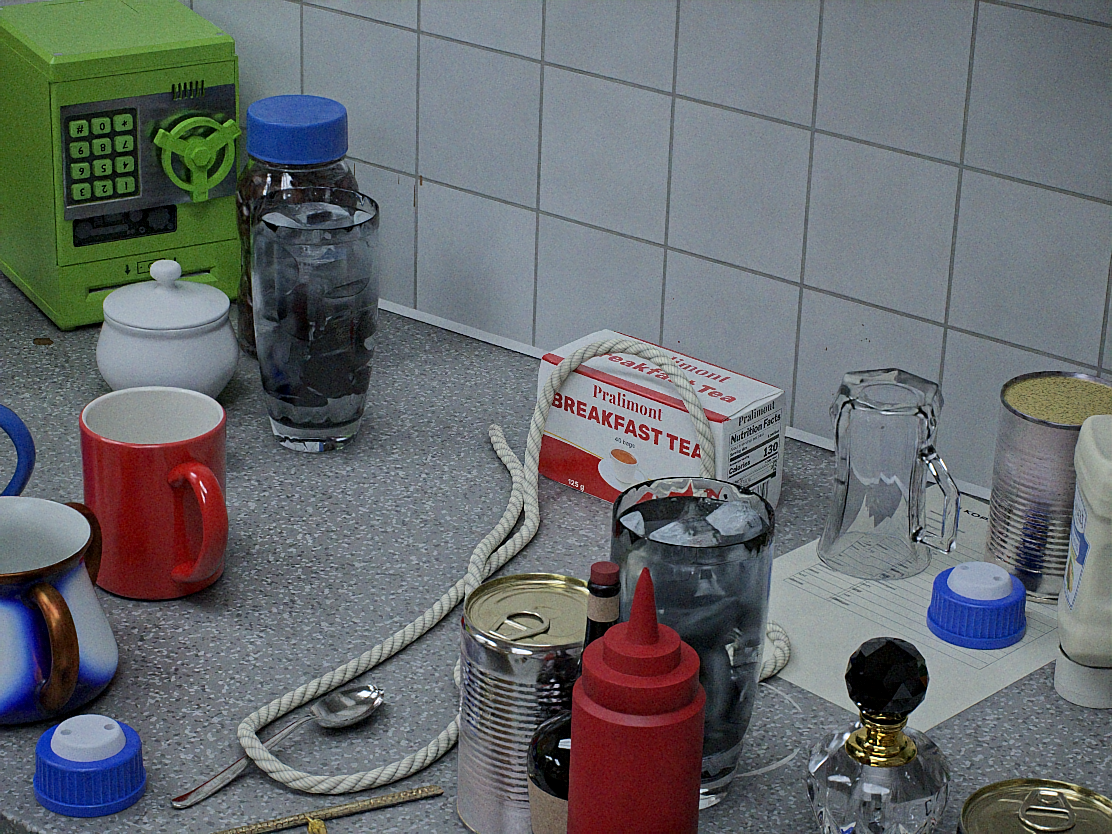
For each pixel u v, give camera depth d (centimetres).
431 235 190.0
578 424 167.5
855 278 171.0
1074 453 154.0
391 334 190.4
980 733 144.9
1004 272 164.7
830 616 155.9
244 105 196.4
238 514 165.0
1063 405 156.6
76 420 176.1
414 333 190.7
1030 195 162.1
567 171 181.4
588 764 116.1
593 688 115.2
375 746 141.8
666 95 174.9
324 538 162.5
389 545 162.0
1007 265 164.4
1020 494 156.3
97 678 143.7
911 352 170.3
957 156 164.1
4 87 189.5
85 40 184.5
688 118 174.5
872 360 172.1
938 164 165.0
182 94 186.0
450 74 184.6
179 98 186.4
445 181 187.8
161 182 187.7
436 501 167.4
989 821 117.3
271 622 153.2
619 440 165.7
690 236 177.3
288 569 158.9
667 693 114.4
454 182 187.3
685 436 162.4
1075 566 145.4
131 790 136.0
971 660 151.9
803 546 163.6
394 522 164.7
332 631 152.5
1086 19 156.5
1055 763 142.5
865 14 164.7
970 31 161.0
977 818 117.5
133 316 173.5
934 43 162.6
